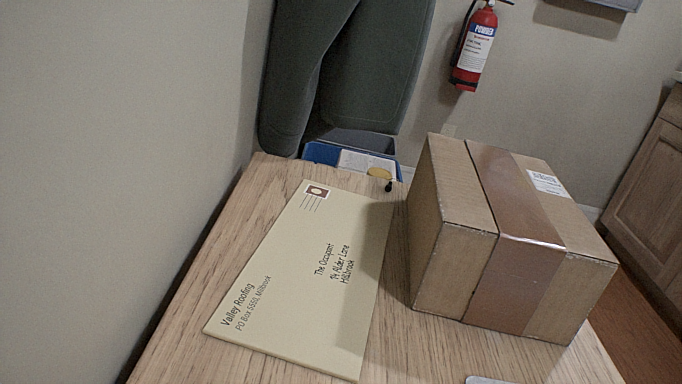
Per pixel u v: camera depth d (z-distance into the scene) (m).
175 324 0.288
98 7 0.172
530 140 2.206
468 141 0.472
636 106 2.102
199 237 0.421
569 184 2.304
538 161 0.468
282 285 0.337
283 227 0.405
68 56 0.160
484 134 2.204
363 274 0.370
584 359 0.339
